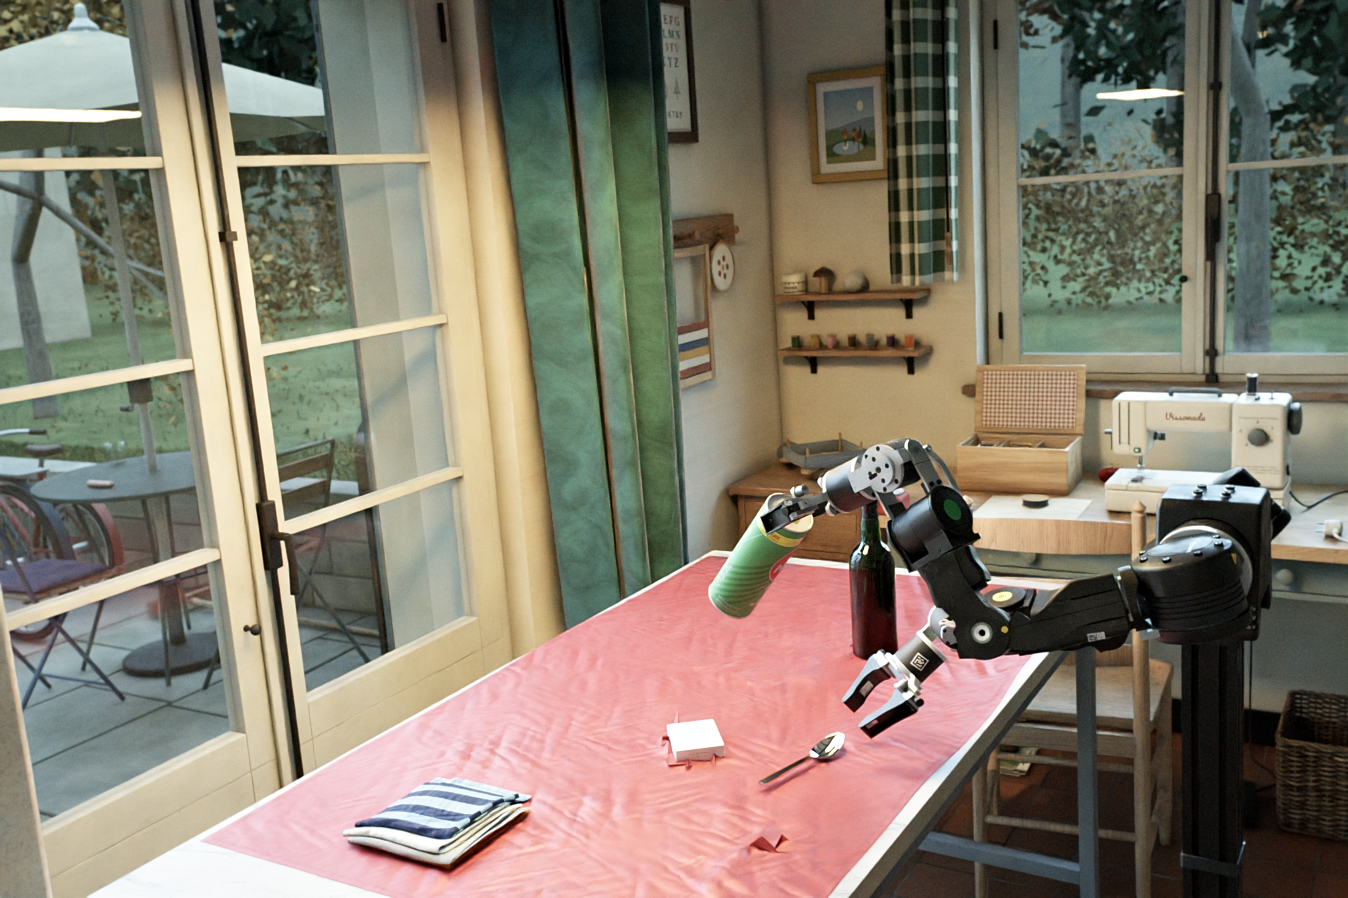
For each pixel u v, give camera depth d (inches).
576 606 118.16
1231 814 60.73
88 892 84.63
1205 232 139.18
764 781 70.76
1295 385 136.37
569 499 116.18
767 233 159.61
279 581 97.22
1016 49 145.89
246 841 69.48
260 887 64.71
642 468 117.39
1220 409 122.25
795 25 153.73
